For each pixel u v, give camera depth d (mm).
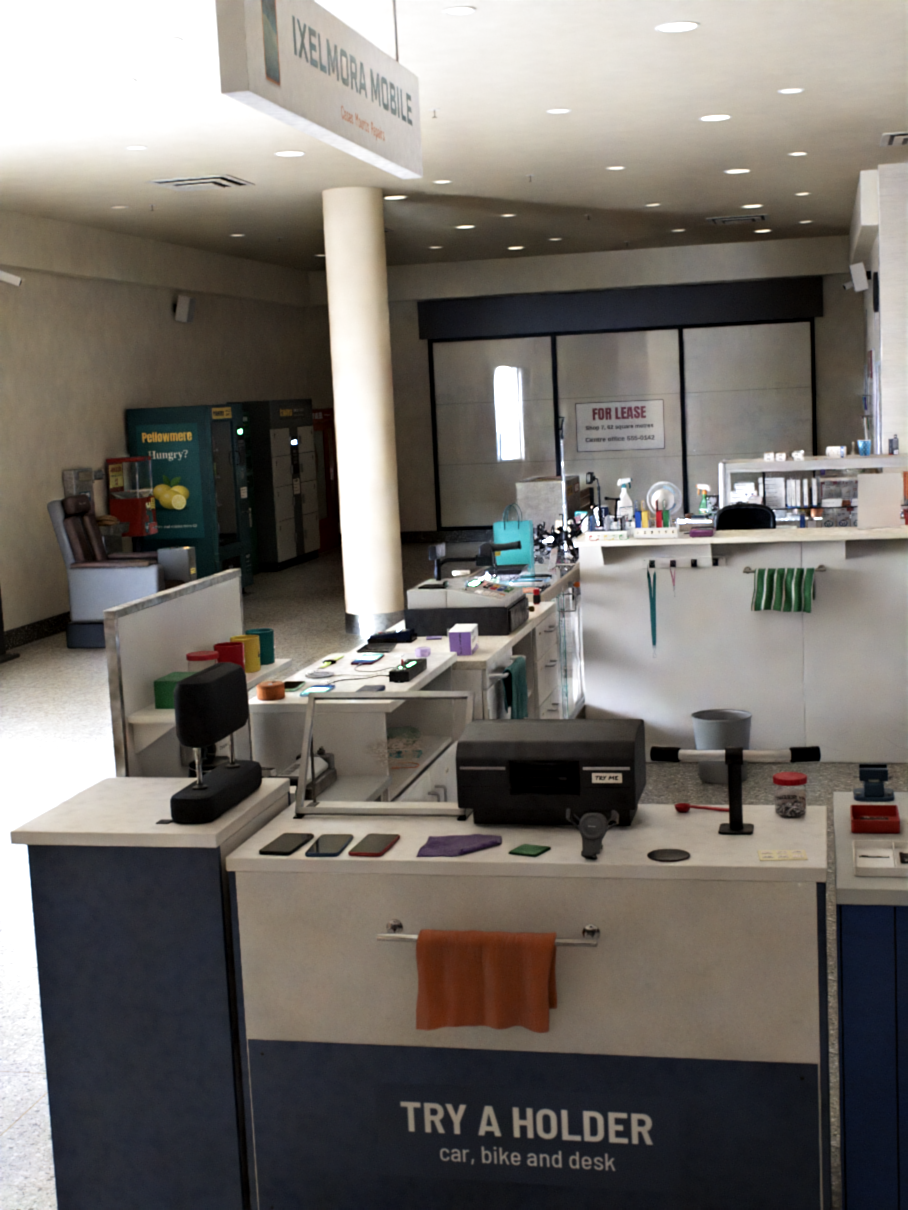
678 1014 3211
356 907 3330
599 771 3405
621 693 7976
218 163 10797
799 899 3127
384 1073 3362
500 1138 3324
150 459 14803
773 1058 3181
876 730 7730
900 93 9370
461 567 17339
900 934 3097
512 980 3200
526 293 19746
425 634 6187
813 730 7795
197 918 3414
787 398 19179
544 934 3182
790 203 15009
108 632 3913
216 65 7681
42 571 13489
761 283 18992
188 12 6621
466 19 6985
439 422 20135
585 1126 3280
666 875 3178
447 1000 3231
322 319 20347
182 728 3483
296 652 12023
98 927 3468
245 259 17976
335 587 16060
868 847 3345
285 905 3364
